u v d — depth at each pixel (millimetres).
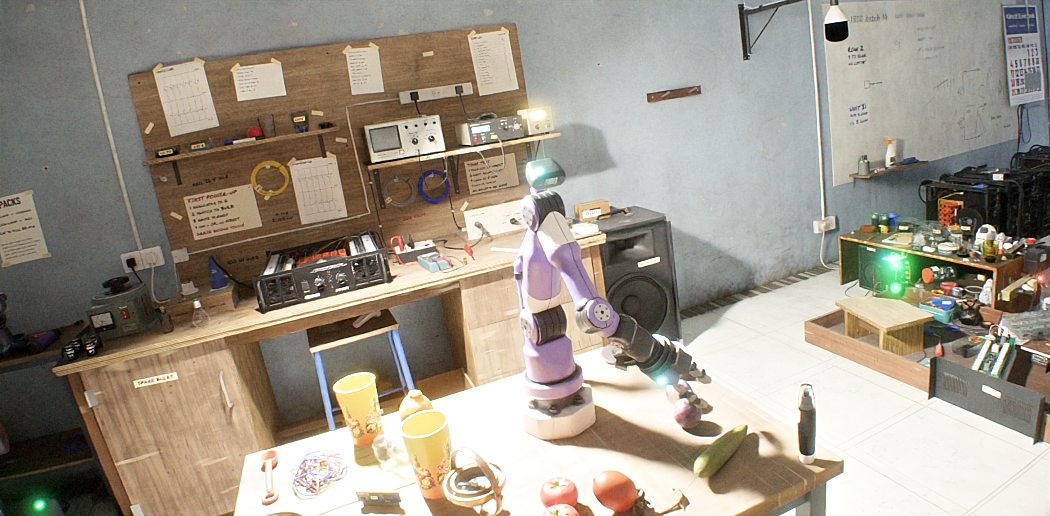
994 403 2027
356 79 2748
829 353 2833
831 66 3829
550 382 1045
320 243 2661
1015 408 1945
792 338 3063
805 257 4007
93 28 2315
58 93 2302
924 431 2089
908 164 4073
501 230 2808
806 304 3469
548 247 918
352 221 2844
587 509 849
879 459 1993
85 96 2347
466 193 3032
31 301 2375
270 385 2726
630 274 2993
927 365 2449
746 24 3485
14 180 2282
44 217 2352
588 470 942
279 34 2609
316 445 1140
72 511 2321
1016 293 2694
